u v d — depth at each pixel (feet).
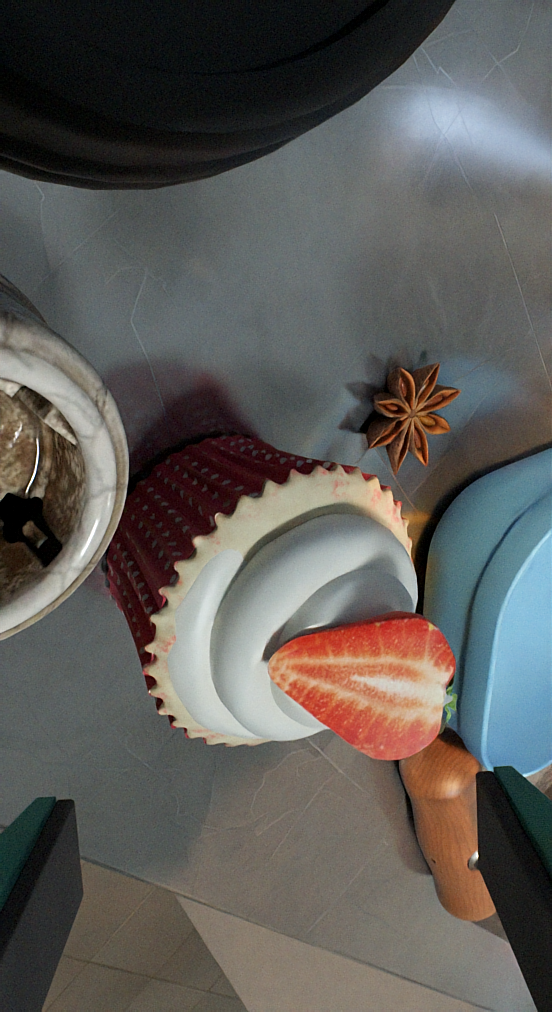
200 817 0.867
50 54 0.182
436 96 0.669
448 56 0.660
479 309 0.792
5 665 0.661
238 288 0.640
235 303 0.644
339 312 0.702
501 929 1.359
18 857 0.271
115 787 0.782
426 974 1.326
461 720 0.835
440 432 0.794
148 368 0.625
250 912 0.986
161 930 5.807
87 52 0.185
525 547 0.736
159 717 0.777
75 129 0.196
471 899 1.119
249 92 0.209
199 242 0.607
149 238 0.585
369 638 0.538
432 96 0.666
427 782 0.971
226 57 0.209
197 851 0.886
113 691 0.733
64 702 0.708
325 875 1.044
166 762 0.806
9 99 0.186
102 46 0.193
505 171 0.740
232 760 0.858
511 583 0.734
